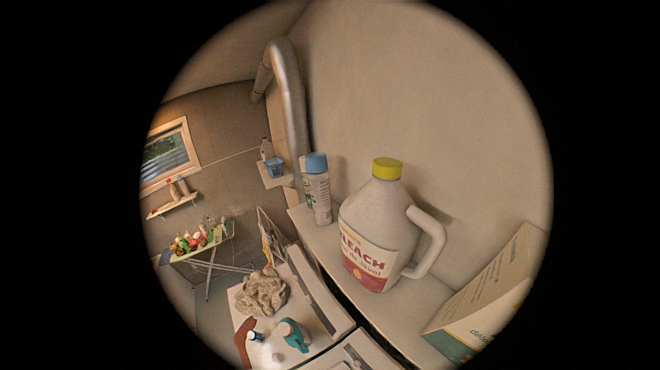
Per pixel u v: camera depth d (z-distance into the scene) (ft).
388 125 0.927
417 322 0.698
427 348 0.526
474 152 0.550
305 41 1.225
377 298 0.897
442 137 0.665
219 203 4.333
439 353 0.473
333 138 1.533
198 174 3.470
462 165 0.626
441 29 0.364
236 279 5.163
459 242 0.755
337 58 1.001
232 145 3.961
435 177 0.787
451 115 0.575
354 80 0.981
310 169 1.249
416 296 0.869
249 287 2.350
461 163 0.627
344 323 1.764
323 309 1.976
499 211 0.509
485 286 0.363
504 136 0.399
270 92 3.207
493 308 0.236
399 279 1.016
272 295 2.395
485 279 0.406
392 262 0.655
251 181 4.927
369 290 0.920
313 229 1.556
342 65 0.999
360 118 1.109
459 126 0.565
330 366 1.383
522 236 0.284
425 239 0.991
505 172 0.444
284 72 1.251
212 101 2.900
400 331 0.665
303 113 1.636
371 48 0.726
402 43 0.562
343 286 0.997
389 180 0.638
